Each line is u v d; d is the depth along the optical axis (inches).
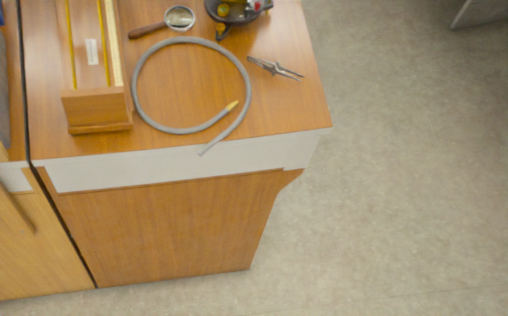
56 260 56.40
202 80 41.21
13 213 43.68
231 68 41.70
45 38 42.63
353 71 82.49
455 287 67.87
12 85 40.69
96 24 41.83
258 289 67.53
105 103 36.01
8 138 37.72
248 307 66.49
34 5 43.93
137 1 44.38
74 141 38.74
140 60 41.35
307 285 67.82
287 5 44.27
